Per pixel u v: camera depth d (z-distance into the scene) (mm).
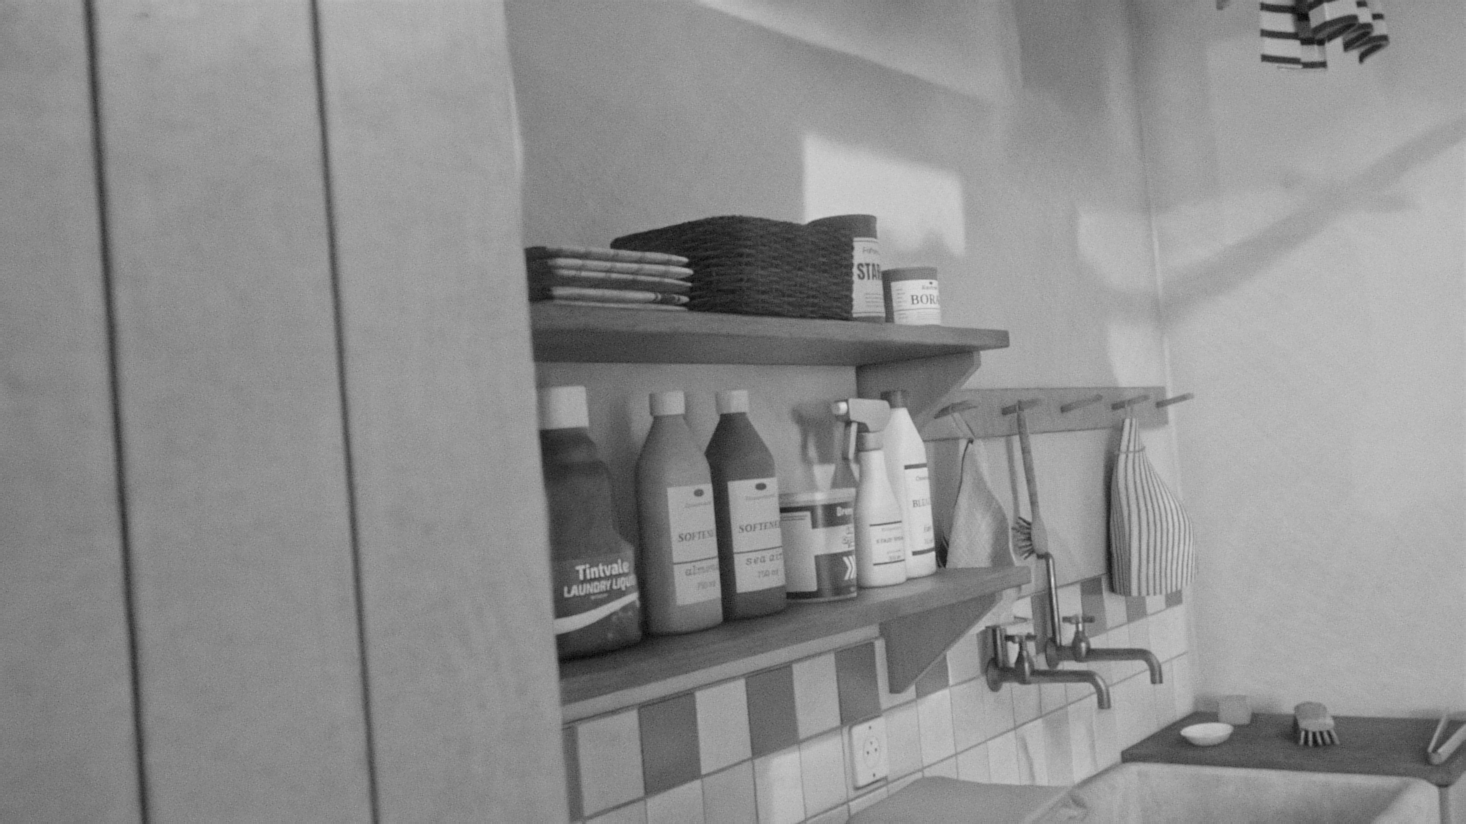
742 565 1554
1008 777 2305
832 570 1672
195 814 531
